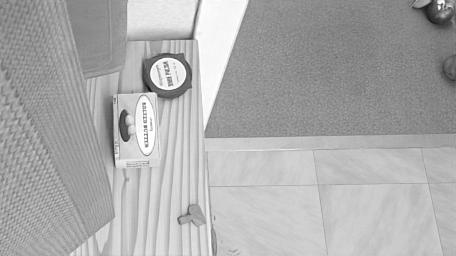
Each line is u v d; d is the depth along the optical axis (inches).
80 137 9.78
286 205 52.10
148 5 27.24
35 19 6.21
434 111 54.86
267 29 58.87
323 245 50.66
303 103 55.70
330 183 52.68
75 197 12.01
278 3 59.95
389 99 55.50
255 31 58.84
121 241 25.66
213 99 37.73
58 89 7.84
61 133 9.01
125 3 14.86
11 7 5.74
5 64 6.40
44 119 8.17
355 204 51.88
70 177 10.84
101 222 16.30
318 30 58.59
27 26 6.19
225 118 55.45
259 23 59.16
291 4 59.85
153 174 26.75
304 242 50.82
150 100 26.40
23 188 9.32
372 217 51.39
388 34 58.10
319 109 55.41
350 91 55.97
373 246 50.45
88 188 12.26
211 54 31.26
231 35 29.20
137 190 26.49
